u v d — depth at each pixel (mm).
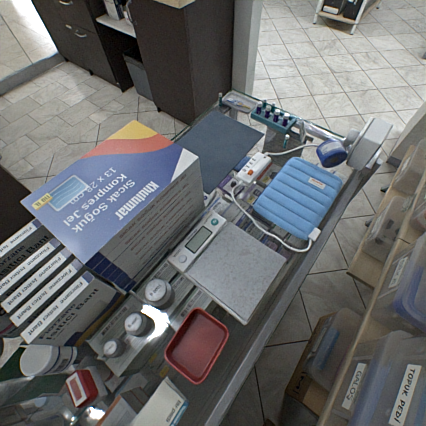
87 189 407
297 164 631
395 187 1321
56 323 356
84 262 341
